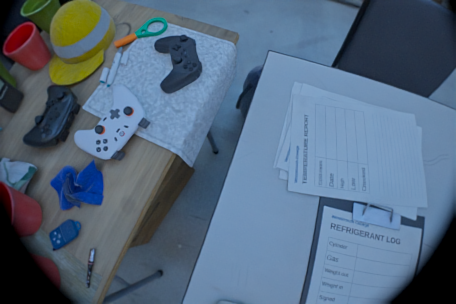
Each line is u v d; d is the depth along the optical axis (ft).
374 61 2.406
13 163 1.252
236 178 1.331
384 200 1.238
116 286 2.909
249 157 1.388
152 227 3.058
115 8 2.054
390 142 1.406
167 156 1.395
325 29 5.182
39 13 1.605
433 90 2.437
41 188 1.291
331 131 1.448
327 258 1.113
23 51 1.484
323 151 1.386
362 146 1.397
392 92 1.598
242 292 1.061
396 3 1.854
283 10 5.481
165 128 1.465
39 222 1.168
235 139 3.955
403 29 2.012
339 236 1.161
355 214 1.202
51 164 1.365
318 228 1.188
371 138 1.422
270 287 1.070
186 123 1.476
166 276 3.002
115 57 1.684
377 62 2.403
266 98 1.580
